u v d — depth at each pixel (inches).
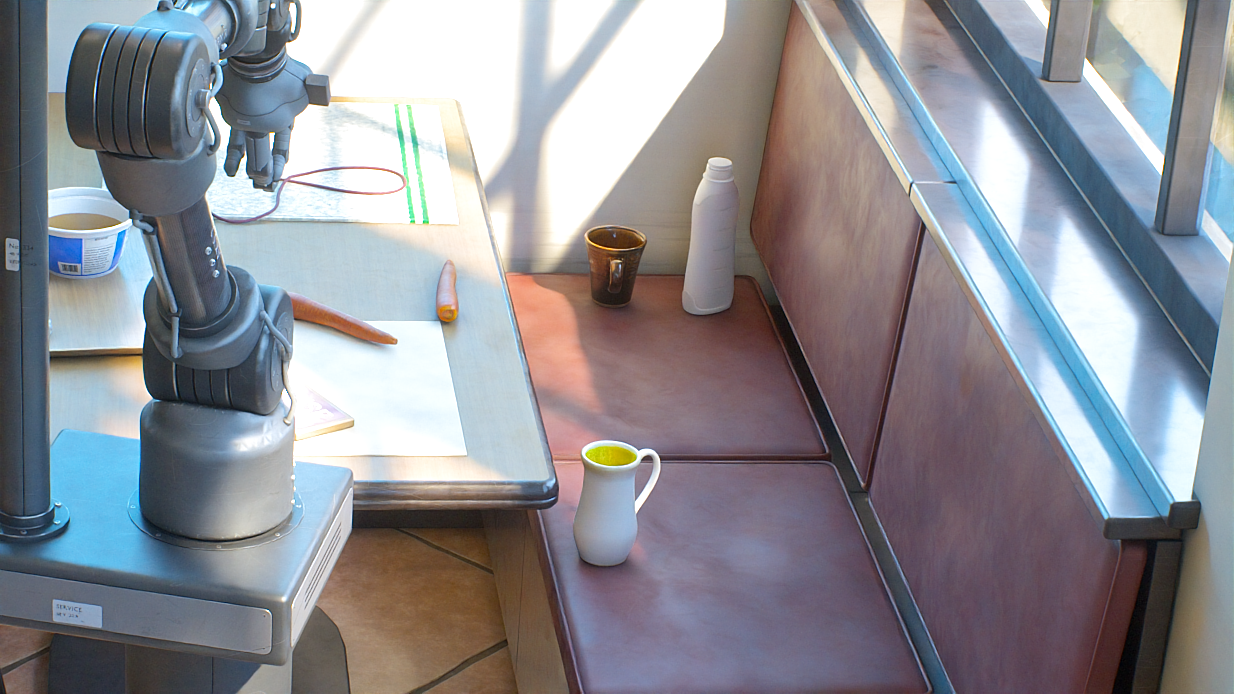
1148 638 117.51
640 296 178.10
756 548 151.31
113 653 169.59
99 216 150.55
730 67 177.69
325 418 135.08
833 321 159.10
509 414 137.87
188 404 117.02
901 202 149.19
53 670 167.51
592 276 175.80
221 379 115.81
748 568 149.52
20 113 110.75
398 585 180.69
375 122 169.08
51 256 146.97
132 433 133.68
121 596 116.10
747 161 180.37
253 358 115.32
